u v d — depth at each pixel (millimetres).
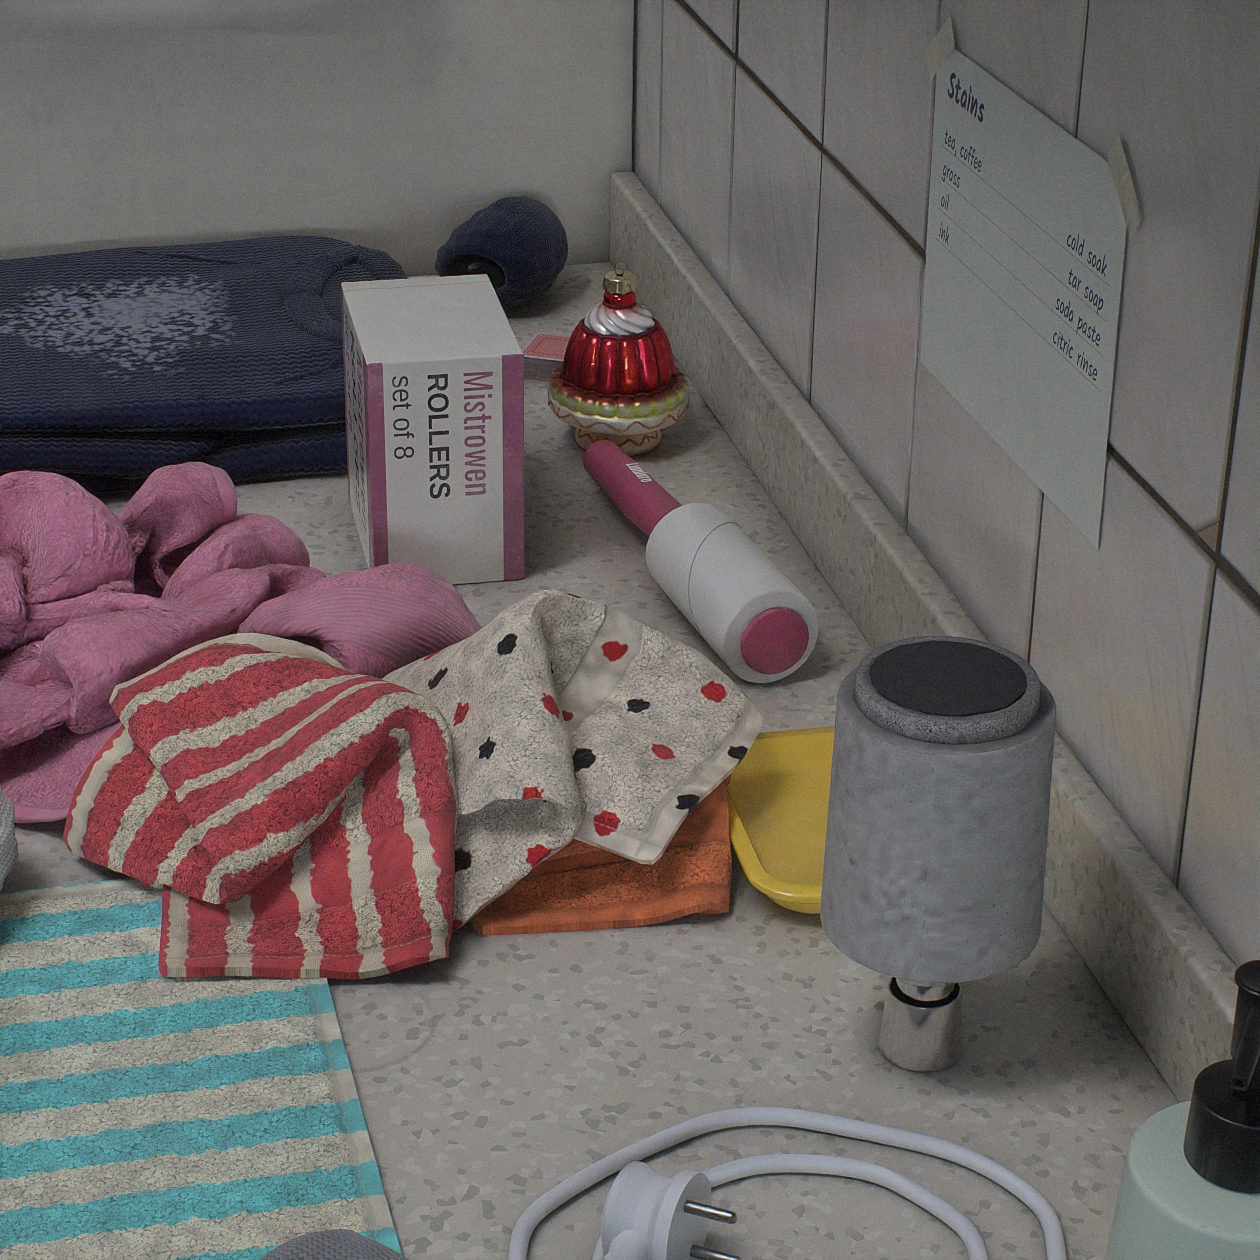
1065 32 1071
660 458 1520
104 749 1154
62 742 1226
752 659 1280
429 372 1326
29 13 1639
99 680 1201
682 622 1350
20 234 1697
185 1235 941
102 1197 958
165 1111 1000
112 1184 964
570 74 1734
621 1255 911
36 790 1191
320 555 1409
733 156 1547
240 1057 1029
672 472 1504
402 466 1346
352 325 1370
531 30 1715
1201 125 962
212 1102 1006
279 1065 1025
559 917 1114
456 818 1108
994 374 1177
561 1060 1037
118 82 1670
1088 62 1051
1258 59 916
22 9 1637
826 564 1384
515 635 1137
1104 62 1036
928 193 1244
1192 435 994
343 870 1103
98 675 1201
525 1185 973
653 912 1115
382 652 1226
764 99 1477
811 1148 993
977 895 971
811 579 1392
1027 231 1124
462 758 1127
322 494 1473
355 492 1426
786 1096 1020
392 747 1129
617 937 1109
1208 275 969
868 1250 945
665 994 1075
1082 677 1118
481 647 1152
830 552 1375
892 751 951
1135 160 1018
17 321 1544
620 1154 979
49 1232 942
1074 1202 969
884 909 978
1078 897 1095
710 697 1177
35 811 1173
